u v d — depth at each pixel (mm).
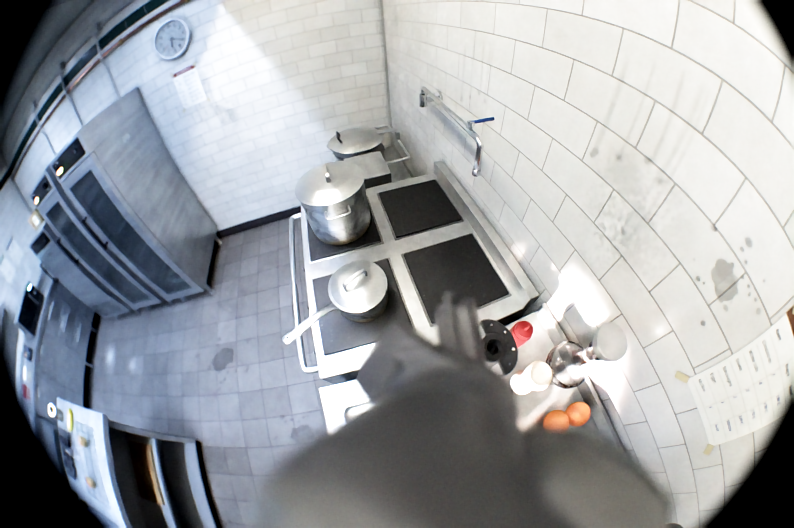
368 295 702
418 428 57
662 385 286
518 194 728
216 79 1265
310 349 1526
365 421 60
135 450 475
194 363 1368
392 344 178
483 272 864
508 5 456
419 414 66
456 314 220
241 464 933
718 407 122
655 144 277
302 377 1394
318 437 54
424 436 53
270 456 1013
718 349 167
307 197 815
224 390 1270
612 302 446
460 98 876
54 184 476
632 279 385
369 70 1648
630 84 280
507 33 514
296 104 1652
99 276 1054
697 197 219
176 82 1121
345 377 709
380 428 56
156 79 1016
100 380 967
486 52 629
